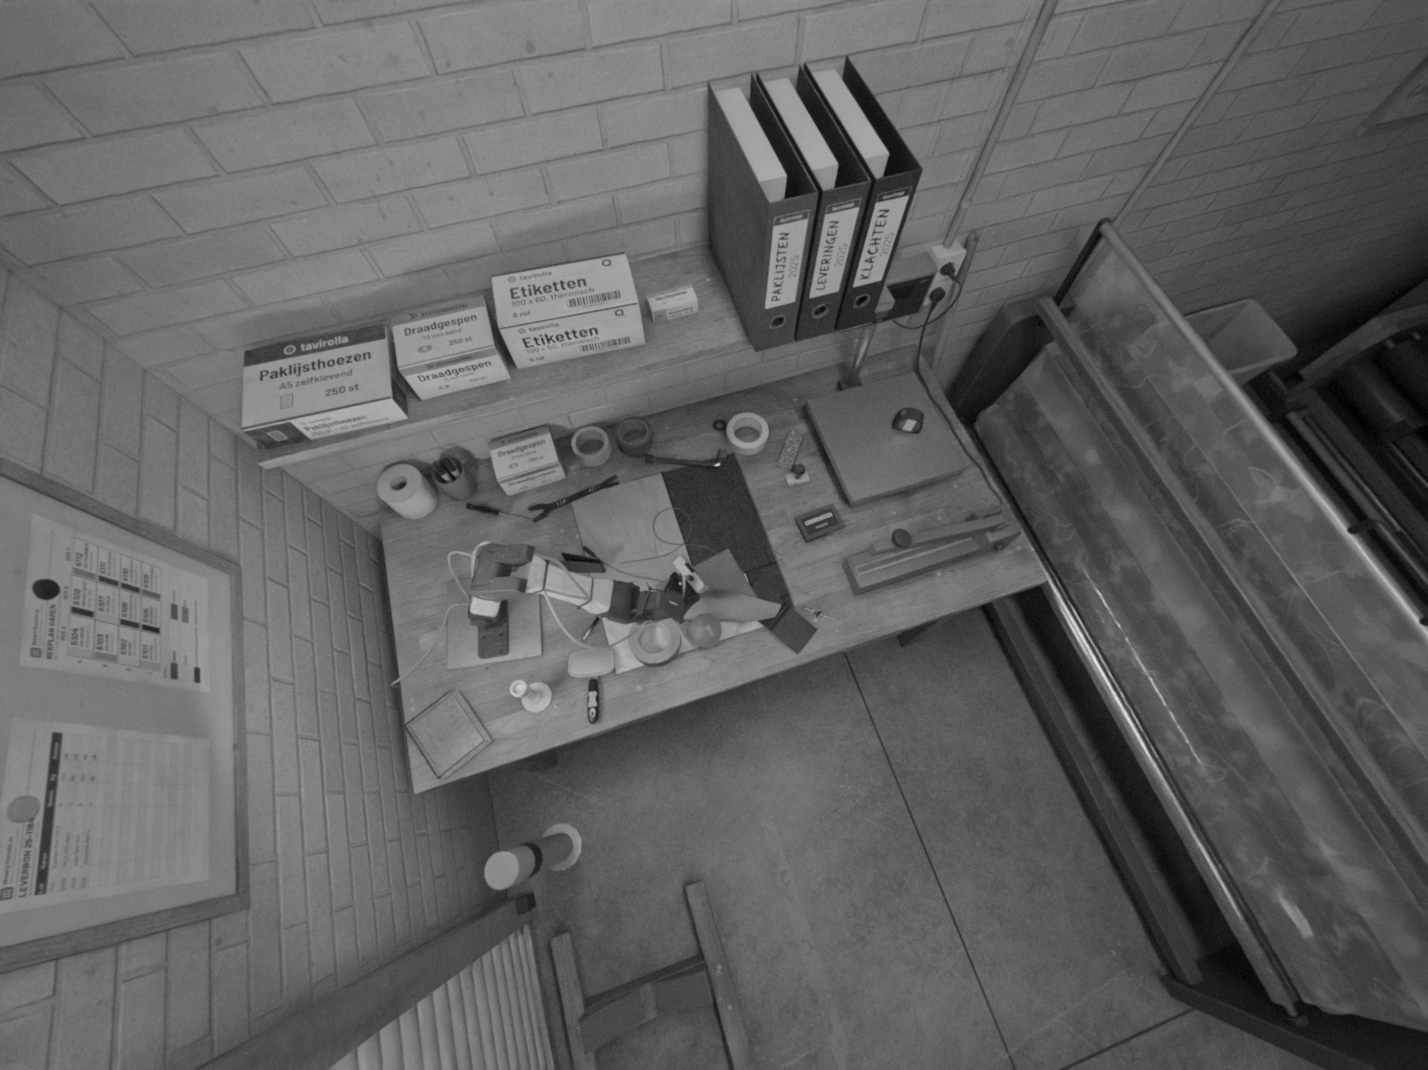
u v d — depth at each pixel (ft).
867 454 5.142
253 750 3.536
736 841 6.837
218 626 3.500
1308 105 4.769
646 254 4.008
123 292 3.157
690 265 4.006
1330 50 4.331
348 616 5.047
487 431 5.112
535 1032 5.889
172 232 2.978
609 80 2.997
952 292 5.243
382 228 3.292
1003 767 7.186
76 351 3.143
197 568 3.473
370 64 2.636
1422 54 4.668
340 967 3.712
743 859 6.768
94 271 3.022
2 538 2.463
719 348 3.774
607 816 6.917
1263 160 5.202
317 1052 2.954
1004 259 5.276
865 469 5.085
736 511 5.259
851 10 3.067
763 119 3.156
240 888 3.082
